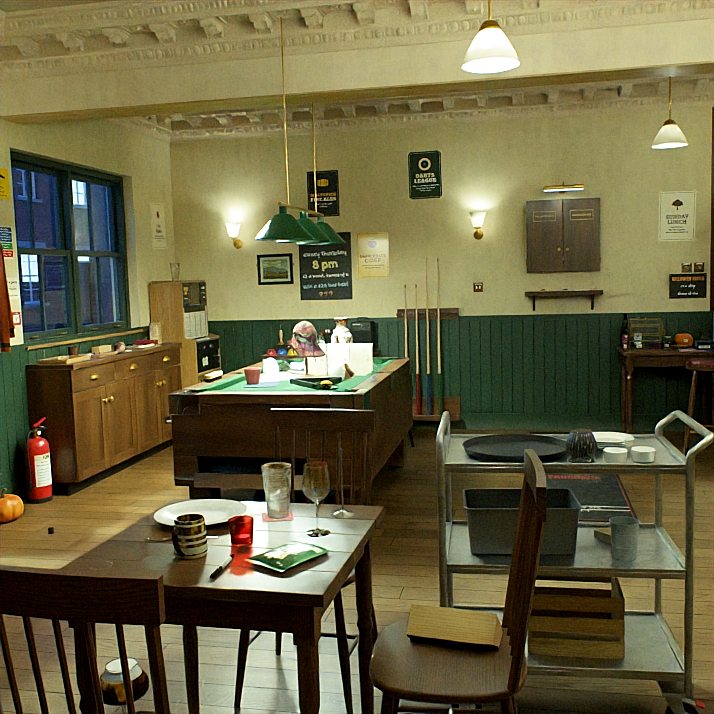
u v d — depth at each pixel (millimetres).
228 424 4408
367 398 4331
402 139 7310
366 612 2442
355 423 2959
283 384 5005
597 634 2728
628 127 6917
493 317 7299
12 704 2790
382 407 4831
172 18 4683
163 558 2067
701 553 4055
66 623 3444
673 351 6552
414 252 7390
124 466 6269
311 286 7596
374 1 4484
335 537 2194
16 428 5401
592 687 2788
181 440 4473
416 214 7352
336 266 7529
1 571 1403
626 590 3618
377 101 7070
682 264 6934
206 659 3079
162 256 7588
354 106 7227
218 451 4436
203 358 7434
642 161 6922
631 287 7043
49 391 5480
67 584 1369
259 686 2863
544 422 7303
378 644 2168
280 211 4714
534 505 2038
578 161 7026
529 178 7122
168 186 7730
